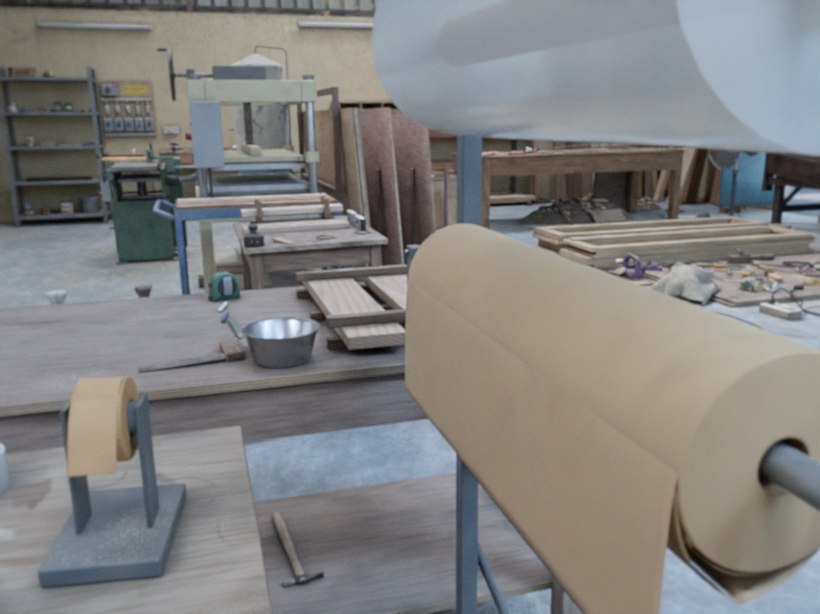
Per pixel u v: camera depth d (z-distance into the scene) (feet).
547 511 2.045
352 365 4.383
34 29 28.673
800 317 14.836
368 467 8.768
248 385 4.169
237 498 3.066
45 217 29.089
